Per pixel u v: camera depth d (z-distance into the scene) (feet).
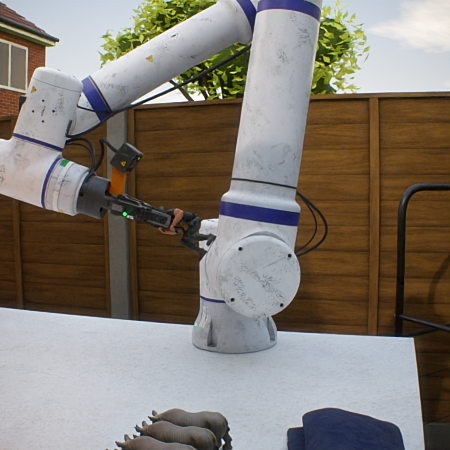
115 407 2.919
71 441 2.487
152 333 4.451
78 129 3.738
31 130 3.168
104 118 3.743
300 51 3.364
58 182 3.176
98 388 3.202
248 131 3.430
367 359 3.681
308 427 2.328
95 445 2.456
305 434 2.296
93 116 3.726
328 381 3.289
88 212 3.262
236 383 3.297
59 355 3.831
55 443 2.458
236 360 3.744
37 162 3.193
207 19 3.775
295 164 3.454
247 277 3.311
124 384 3.278
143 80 3.741
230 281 3.295
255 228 3.343
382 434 2.271
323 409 2.485
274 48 3.356
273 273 3.337
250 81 3.462
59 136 3.259
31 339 4.223
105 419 2.756
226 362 3.703
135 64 3.705
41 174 3.173
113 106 3.758
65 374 3.434
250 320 3.958
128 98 3.778
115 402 2.990
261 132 3.379
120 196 3.265
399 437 2.364
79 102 3.655
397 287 6.303
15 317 4.934
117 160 3.205
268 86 3.366
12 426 2.620
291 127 3.390
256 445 2.467
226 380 3.352
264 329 3.992
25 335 4.334
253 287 3.321
